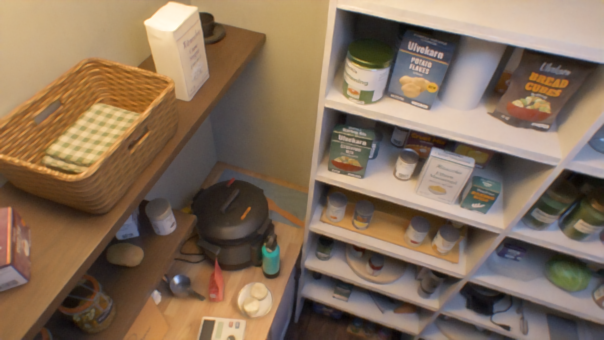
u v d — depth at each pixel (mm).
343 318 2501
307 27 1375
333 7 915
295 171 1969
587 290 1523
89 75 1028
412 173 1362
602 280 1557
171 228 1238
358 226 1593
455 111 1120
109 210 891
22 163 769
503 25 851
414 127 1092
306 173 1953
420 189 1315
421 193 1327
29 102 887
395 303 2136
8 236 749
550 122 1054
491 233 1375
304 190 2012
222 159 2091
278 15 1378
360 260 1888
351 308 2100
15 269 732
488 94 1185
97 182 801
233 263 1633
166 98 953
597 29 863
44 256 809
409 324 2066
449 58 984
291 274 1860
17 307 739
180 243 1234
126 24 1163
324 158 1427
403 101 1129
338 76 1196
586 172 1024
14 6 834
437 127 1070
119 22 1134
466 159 1199
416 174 1406
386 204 1636
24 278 758
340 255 1927
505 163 1439
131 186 941
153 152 981
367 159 1295
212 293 1534
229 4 1409
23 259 767
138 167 935
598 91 942
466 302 1790
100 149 907
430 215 1614
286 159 1924
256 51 1405
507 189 1343
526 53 964
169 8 1056
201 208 1552
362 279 1851
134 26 1198
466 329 2044
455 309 1786
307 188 2022
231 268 1659
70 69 974
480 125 1086
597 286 1538
